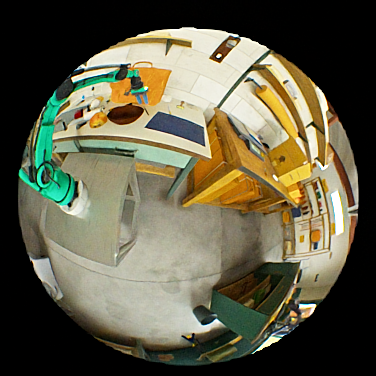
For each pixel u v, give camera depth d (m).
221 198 1.194
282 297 0.254
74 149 0.260
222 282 0.992
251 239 1.458
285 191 0.685
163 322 0.478
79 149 0.281
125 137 0.284
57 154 0.325
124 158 0.349
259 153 0.496
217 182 0.591
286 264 0.887
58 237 0.117
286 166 0.537
